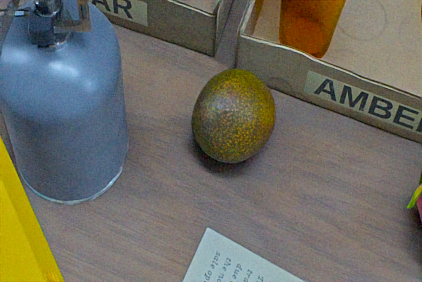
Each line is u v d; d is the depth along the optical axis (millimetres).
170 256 648
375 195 687
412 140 718
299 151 706
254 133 645
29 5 593
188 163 693
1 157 476
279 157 701
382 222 674
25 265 435
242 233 662
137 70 741
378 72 750
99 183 659
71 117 572
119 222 661
